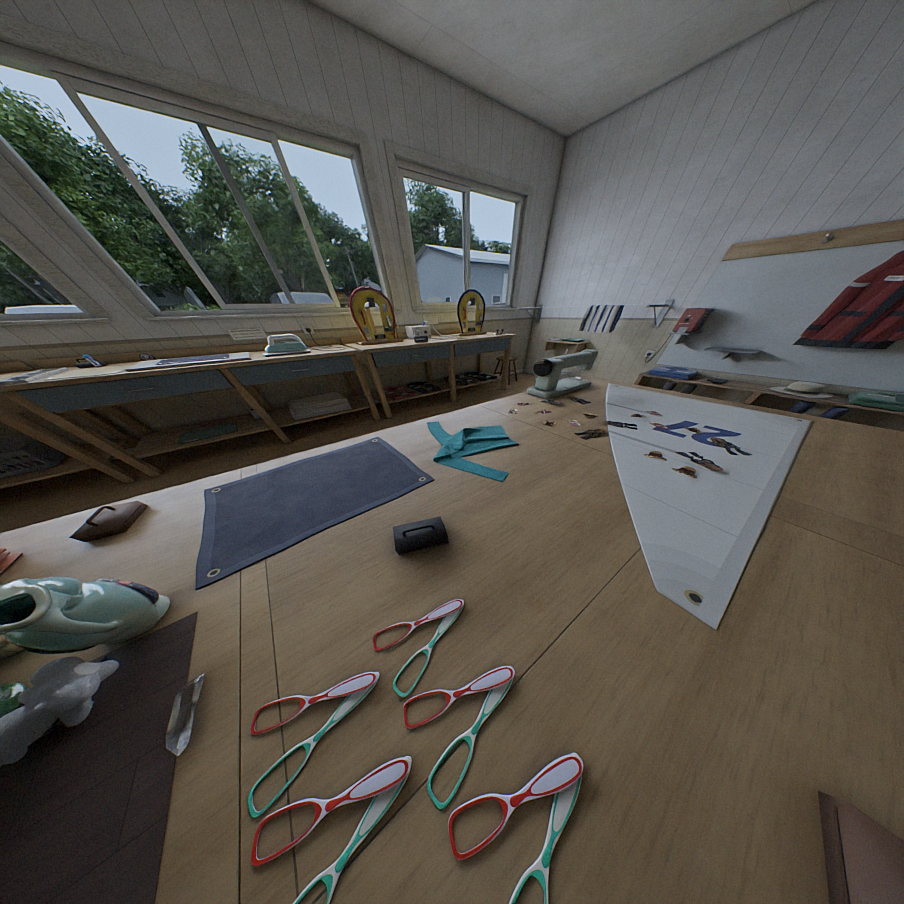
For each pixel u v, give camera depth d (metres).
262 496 0.703
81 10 0.974
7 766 0.287
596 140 2.103
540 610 0.422
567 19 1.314
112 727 0.312
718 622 0.399
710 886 0.219
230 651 0.381
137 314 1.517
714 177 1.759
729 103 1.577
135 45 1.063
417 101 1.607
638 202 2.104
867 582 0.451
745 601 0.427
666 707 0.317
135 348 1.599
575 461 0.825
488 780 0.271
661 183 1.956
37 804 0.264
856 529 0.555
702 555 0.506
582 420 1.121
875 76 1.251
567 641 0.382
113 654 0.380
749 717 0.308
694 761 0.279
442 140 1.790
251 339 1.891
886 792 0.259
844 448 0.857
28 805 0.263
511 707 0.320
